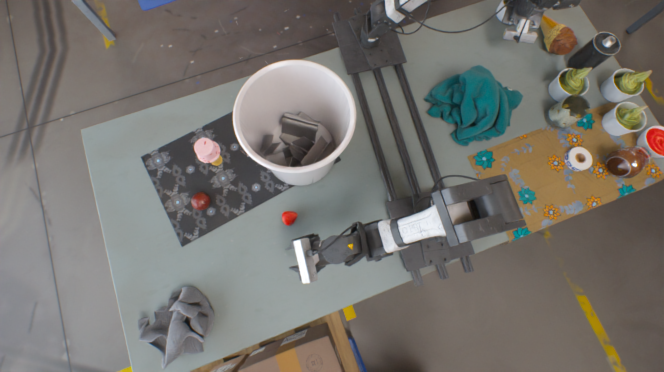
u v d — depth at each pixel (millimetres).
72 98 1920
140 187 986
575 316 1676
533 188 1009
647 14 1971
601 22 2128
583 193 1008
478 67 972
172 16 2074
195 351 876
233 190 987
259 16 2087
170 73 1974
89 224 1742
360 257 701
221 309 906
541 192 1007
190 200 977
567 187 1012
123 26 2048
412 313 1664
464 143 1027
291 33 2060
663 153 1012
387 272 939
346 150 1029
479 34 1145
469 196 547
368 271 939
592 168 1029
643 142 1018
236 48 2026
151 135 1028
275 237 958
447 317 1663
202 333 862
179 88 1950
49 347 1592
